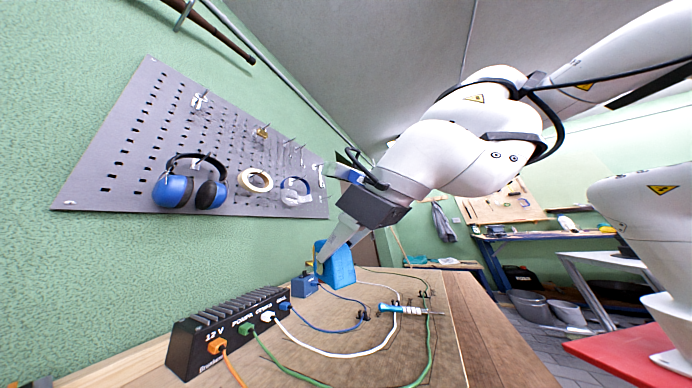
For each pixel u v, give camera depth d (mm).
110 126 316
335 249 194
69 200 255
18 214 227
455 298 419
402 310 346
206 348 248
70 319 235
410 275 607
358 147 2129
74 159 279
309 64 1046
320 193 913
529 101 217
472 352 245
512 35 975
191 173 408
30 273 222
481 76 210
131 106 352
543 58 1137
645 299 195
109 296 267
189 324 270
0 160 228
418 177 152
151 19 455
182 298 337
